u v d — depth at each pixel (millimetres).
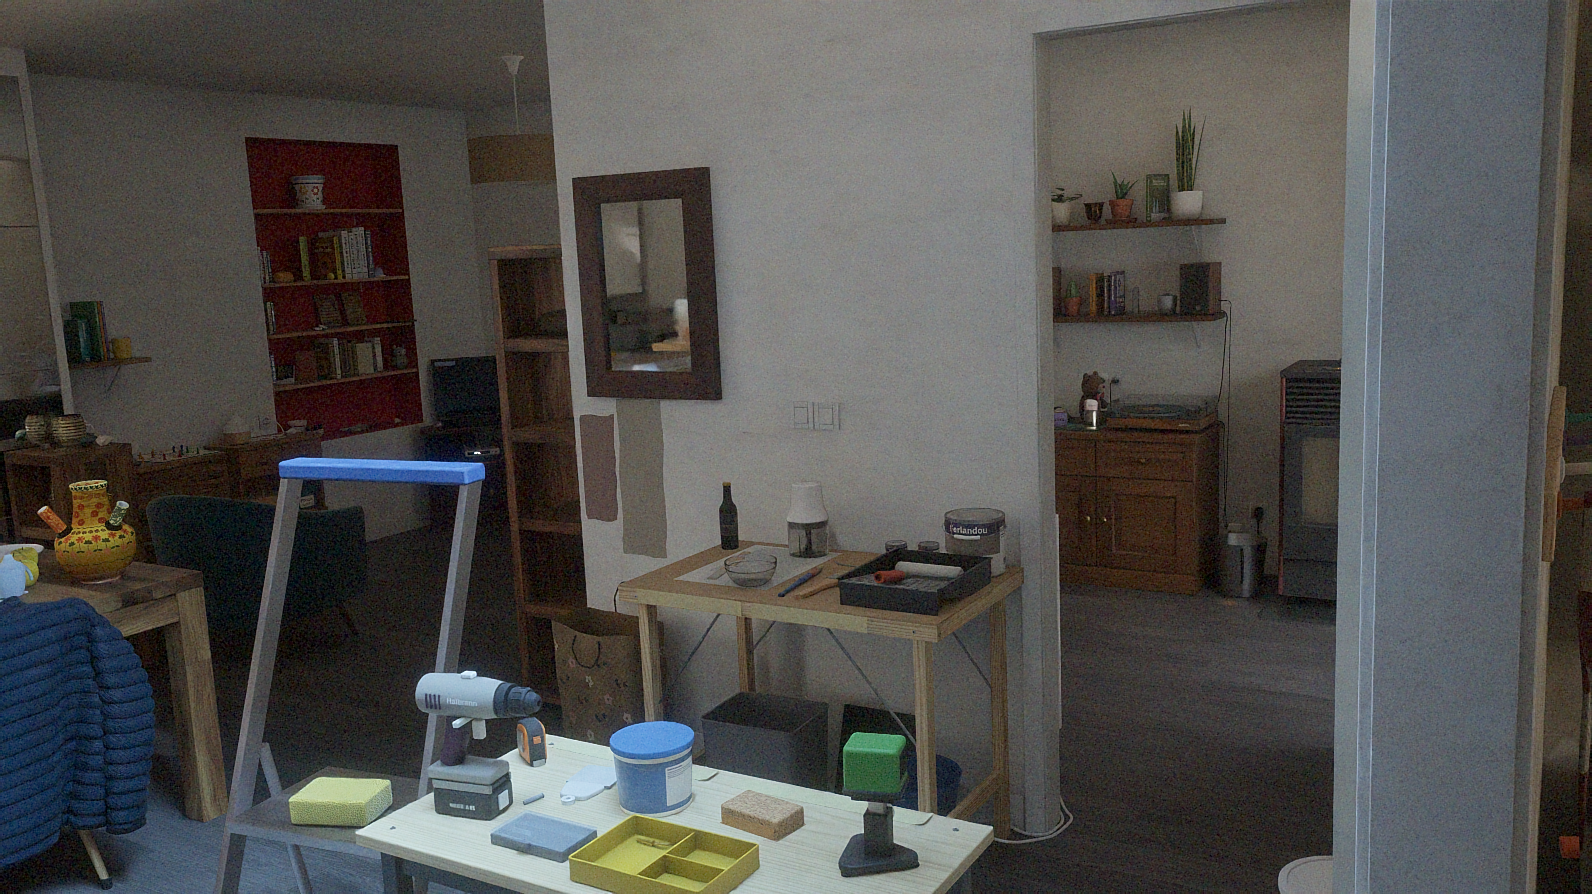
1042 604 3485
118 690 3416
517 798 2060
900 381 3602
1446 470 1008
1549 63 938
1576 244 2735
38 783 3286
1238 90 5843
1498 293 972
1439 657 1032
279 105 7084
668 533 4113
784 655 3953
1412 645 1041
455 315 8252
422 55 5902
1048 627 3521
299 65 6046
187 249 6651
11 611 3291
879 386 3639
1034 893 3272
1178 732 4257
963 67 3366
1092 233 6285
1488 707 1020
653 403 4062
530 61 6232
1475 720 1026
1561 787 2911
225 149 6814
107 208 6287
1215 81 5887
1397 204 997
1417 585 1032
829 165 3612
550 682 4779
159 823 3939
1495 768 1024
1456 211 978
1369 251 1017
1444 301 991
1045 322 3403
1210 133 5933
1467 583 1013
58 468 5119
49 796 3311
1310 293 5819
